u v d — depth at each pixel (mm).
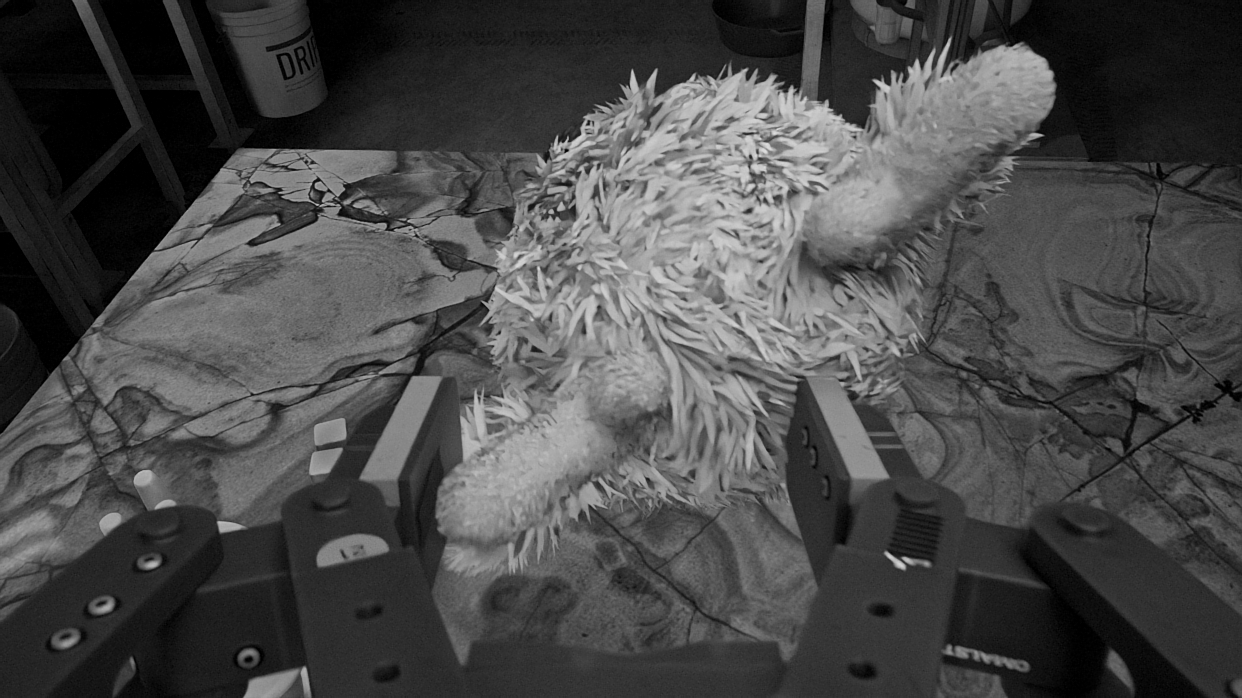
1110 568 103
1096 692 112
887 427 145
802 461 148
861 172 146
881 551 106
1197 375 787
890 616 87
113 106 3294
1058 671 111
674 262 152
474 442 171
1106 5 3426
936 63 2424
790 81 3139
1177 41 3188
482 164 1102
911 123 140
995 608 111
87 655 90
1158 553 105
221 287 955
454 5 3775
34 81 2997
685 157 153
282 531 118
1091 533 107
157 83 2939
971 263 914
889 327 159
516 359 162
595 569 680
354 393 829
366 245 995
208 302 938
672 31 3479
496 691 87
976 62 134
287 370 857
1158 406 764
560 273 159
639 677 88
